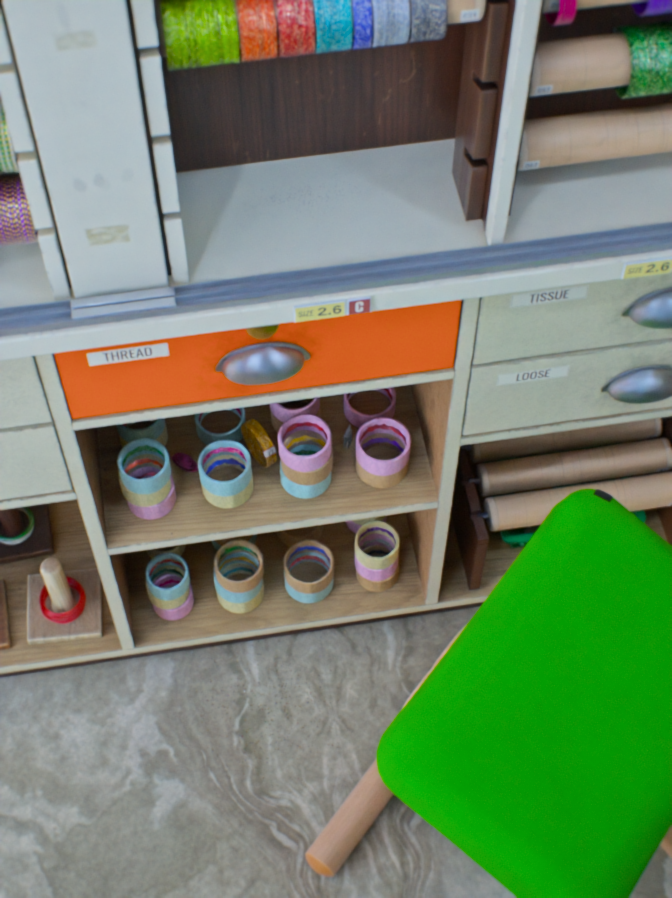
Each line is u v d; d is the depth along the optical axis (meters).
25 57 1.114
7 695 2.107
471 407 1.646
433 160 1.471
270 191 1.449
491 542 2.128
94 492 1.719
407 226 1.420
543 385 1.631
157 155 1.231
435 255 1.390
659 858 1.961
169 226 1.309
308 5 1.178
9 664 2.026
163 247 1.353
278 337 1.475
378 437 1.851
